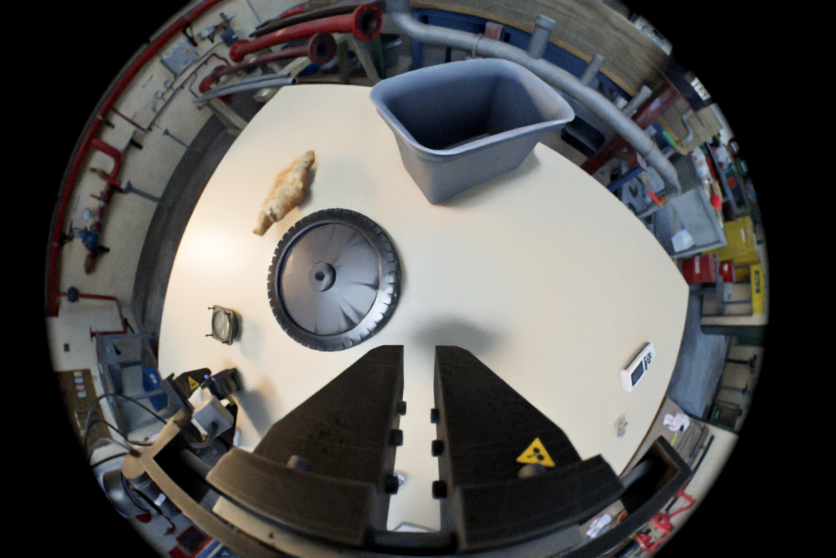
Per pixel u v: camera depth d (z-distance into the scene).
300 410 0.053
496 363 0.259
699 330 0.824
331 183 0.293
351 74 1.045
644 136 0.248
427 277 0.273
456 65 0.149
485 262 0.269
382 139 0.293
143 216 1.261
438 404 0.071
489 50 0.325
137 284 1.375
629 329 0.241
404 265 0.276
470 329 0.265
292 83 0.457
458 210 0.276
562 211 0.265
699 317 0.837
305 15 0.402
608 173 0.862
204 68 0.783
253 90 1.407
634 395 0.228
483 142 0.137
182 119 1.082
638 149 0.299
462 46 0.348
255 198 0.304
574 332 0.252
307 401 0.058
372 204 0.285
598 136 0.823
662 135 0.282
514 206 0.271
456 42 0.339
